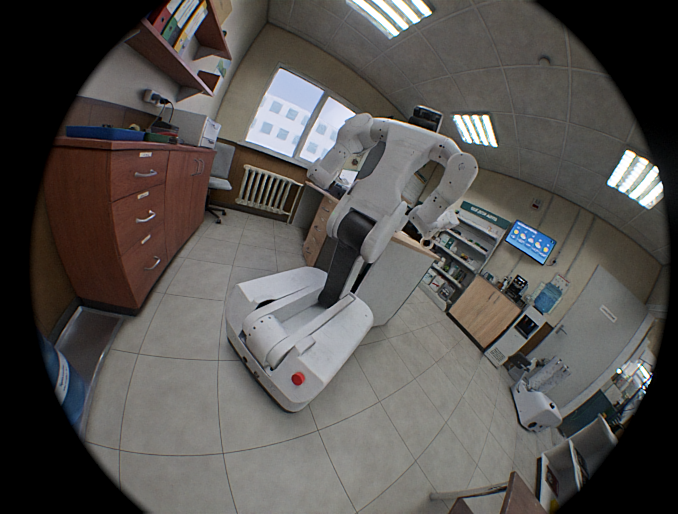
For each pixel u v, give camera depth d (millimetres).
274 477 249
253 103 1260
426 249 1095
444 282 2440
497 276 1968
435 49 643
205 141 714
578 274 924
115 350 212
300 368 416
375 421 598
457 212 2449
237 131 1392
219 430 302
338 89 1541
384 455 442
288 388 404
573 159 577
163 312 501
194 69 389
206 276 861
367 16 476
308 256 1579
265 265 1317
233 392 454
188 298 660
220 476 169
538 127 690
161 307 509
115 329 250
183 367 399
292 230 2323
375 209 523
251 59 861
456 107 1288
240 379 518
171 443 160
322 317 619
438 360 1224
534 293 1444
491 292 1718
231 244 1299
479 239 2252
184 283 710
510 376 1379
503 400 938
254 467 252
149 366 295
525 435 536
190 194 782
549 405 537
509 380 1287
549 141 702
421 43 639
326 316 634
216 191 1695
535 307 1252
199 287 764
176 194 596
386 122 473
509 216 1849
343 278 680
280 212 2219
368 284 911
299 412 520
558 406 639
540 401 634
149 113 301
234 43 506
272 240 1763
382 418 623
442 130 1951
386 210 508
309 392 390
